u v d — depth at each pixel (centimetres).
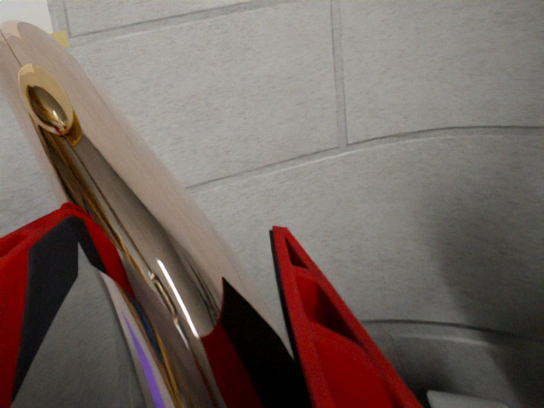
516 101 44.9
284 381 8.2
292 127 41.0
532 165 46.2
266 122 40.2
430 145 44.6
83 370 40.6
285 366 8.5
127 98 36.7
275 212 42.5
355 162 43.4
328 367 6.6
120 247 8.6
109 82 36.0
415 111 43.6
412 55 42.2
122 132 11.7
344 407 6.6
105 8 34.7
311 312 7.9
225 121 39.2
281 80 39.7
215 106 38.7
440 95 43.7
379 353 6.7
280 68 39.4
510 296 47.8
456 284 47.2
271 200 42.1
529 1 42.9
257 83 39.2
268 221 42.5
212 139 39.3
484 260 47.2
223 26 37.3
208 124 38.9
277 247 8.9
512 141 45.6
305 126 41.3
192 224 9.6
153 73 36.8
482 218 46.6
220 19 37.1
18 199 36.4
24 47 14.4
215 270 8.7
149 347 7.9
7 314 8.8
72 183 9.9
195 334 7.7
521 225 47.1
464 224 46.5
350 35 40.3
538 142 45.9
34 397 39.8
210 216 41.0
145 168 10.5
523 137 45.6
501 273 47.5
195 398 7.5
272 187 41.8
